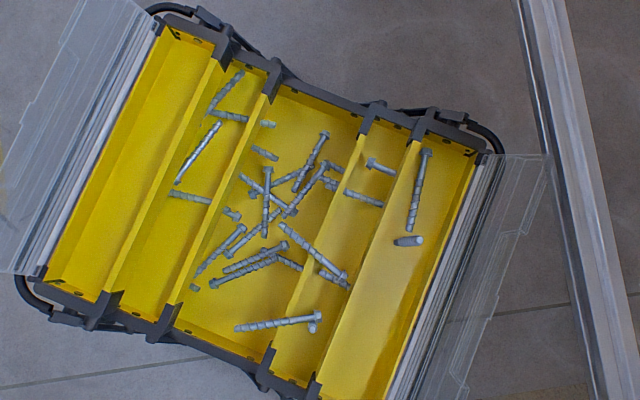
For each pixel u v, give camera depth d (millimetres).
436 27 834
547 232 797
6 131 808
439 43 831
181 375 768
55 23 829
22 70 820
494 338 778
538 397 769
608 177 808
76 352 771
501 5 839
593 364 585
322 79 822
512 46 831
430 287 786
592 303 565
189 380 767
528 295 786
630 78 827
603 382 562
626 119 819
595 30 835
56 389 764
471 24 835
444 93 821
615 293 566
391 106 818
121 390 765
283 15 834
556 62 607
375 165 675
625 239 797
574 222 575
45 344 772
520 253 793
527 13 614
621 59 830
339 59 826
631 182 807
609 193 805
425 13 836
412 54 828
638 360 558
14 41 825
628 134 816
